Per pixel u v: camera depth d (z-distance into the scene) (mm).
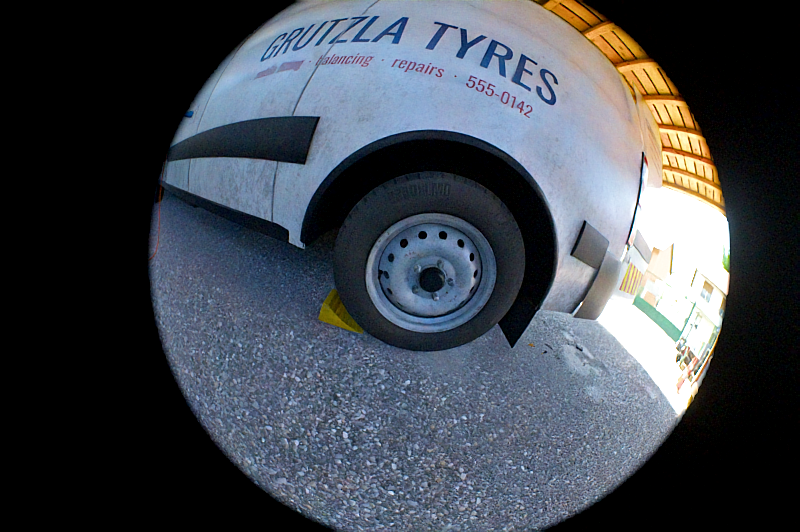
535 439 400
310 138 364
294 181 408
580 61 311
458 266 623
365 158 435
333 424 321
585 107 392
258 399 232
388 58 306
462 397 577
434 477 250
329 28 178
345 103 349
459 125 410
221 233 723
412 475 242
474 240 627
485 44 301
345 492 122
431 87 364
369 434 342
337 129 378
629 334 1689
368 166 573
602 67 311
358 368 556
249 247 815
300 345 515
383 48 284
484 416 509
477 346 898
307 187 418
